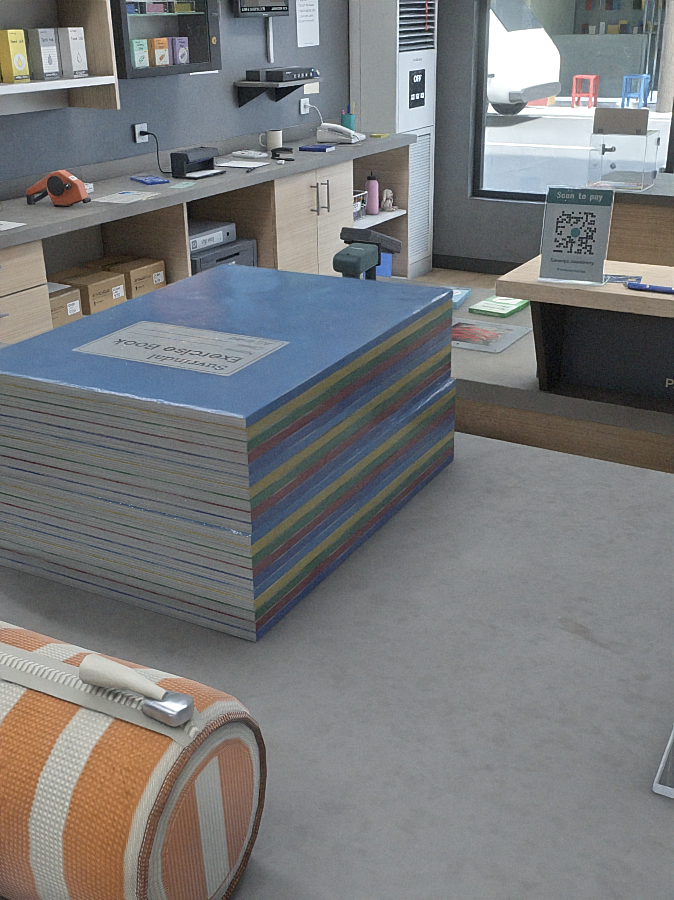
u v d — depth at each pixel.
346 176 5.154
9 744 0.281
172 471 0.422
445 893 0.311
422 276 6.486
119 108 4.042
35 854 0.274
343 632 0.440
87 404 0.431
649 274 1.809
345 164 5.124
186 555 0.434
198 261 4.364
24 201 3.936
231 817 0.300
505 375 2.036
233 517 0.416
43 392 0.440
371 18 5.718
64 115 4.162
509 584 0.474
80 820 0.267
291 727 0.383
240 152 4.985
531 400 1.962
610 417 1.893
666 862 0.321
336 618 0.450
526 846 0.328
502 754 0.368
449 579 0.479
